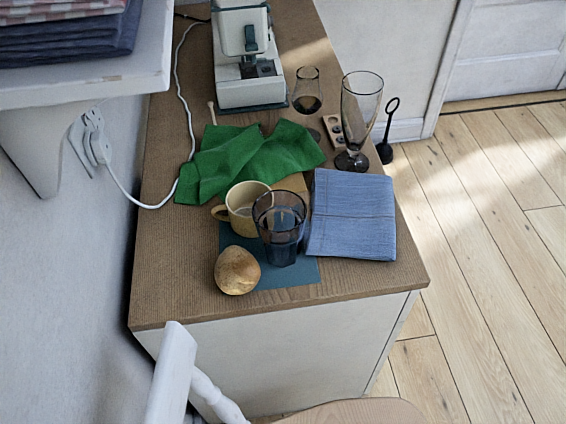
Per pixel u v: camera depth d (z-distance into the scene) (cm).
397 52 164.8
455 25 156.9
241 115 97.6
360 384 113.2
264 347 80.6
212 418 118.6
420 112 191.6
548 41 200.6
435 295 149.9
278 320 71.5
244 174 82.2
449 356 135.9
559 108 214.6
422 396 128.4
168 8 40.4
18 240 43.5
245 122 95.9
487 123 208.8
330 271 70.3
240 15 81.8
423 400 127.7
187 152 90.1
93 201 65.2
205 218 78.4
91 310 59.1
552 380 130.2
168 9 40.3
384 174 84.2
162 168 87.2
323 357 90.6
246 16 82.1
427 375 132.3
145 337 69.1
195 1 138.0
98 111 71.3
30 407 41.7
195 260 72.5
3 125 40.4
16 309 41.5
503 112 213.9
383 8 149.7
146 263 72.4
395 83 176.6
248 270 64.0
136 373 74.3
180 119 97.3
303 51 114.6
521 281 152.4
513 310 145.4
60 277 51.4
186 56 114.9
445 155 195.2
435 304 147.7
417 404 127.0
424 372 133.0
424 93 183.2
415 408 84.6
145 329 66.7
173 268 71.6
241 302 67.2
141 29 37.4
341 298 68.4
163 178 85.3
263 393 105.9
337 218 76.5
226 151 82.8
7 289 40.5
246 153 82.5
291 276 69.9
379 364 101.6
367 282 68.8
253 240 74.8
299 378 100.3
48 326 47.1
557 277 152.9
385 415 83.9
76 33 32.6
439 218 171.9
